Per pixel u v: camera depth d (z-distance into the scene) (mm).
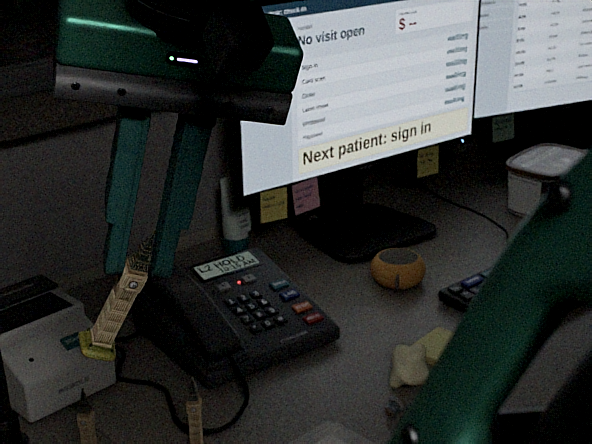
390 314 1341
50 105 1277
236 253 1368
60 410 1131
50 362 1113
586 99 1877
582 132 2121
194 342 1181
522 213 1661
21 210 1345
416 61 1549
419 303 1371
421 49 1548
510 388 170
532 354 165
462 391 173
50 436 1082
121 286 596
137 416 1117
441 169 1906
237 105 518
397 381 1150
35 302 1178
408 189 1803
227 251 1536
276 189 1452
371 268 1425
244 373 1184
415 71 1555
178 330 1214
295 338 1230
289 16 1367
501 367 165
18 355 1107
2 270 1351
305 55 1407
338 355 1239
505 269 164
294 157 1454
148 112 528
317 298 1390
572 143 2049
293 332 1239
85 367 1133
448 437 176
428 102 1595
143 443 1067
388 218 1634
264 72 508
